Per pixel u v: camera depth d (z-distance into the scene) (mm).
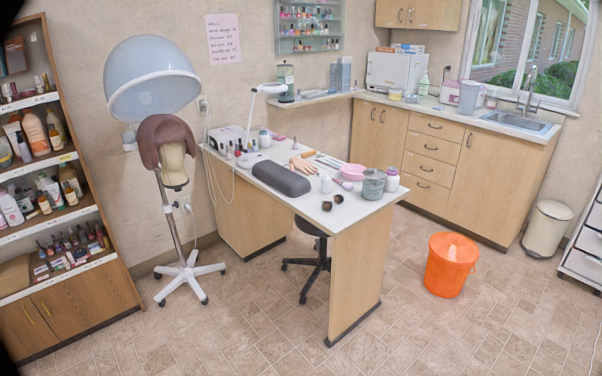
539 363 1346
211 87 1761
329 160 1619
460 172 2080
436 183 2255
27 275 1215
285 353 1457
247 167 1509
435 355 1433
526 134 1654
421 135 2217
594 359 1305
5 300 1101
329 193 1307
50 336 1305
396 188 1307
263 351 1465
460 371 1351
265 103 2056
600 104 1658
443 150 2123
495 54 2100
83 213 1252
